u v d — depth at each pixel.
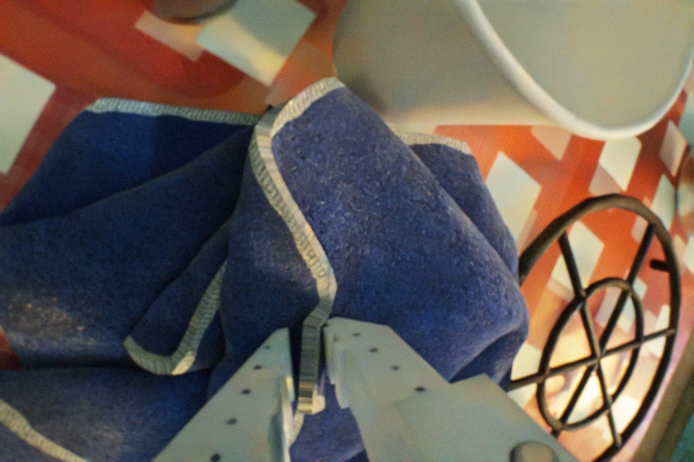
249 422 0.067
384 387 0.076
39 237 0.091
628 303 0.215
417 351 0.113
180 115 0.117
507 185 0.170
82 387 0.100
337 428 0.121
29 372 0.099
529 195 0.175
